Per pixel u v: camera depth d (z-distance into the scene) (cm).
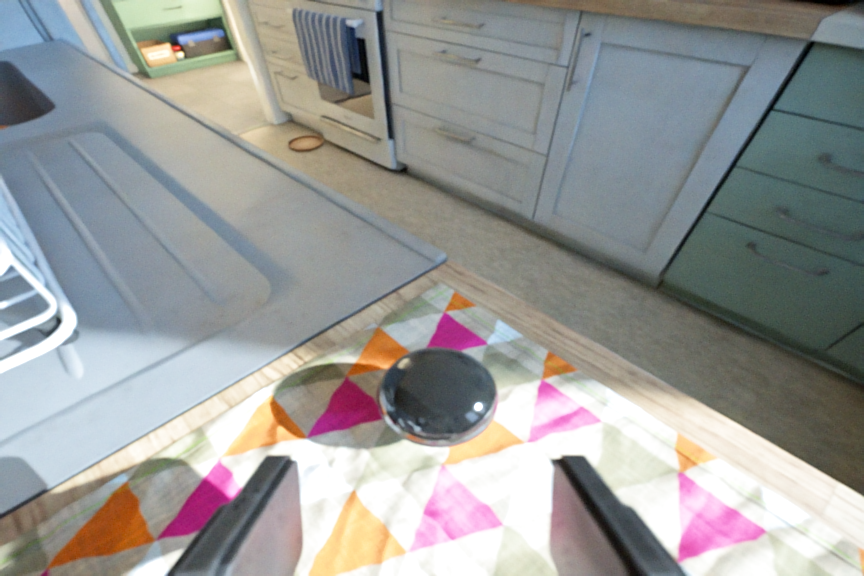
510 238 168.6
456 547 15.2
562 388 20.0
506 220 177.9
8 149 44.2
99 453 18.4
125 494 17.0
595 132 122.1
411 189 199.2
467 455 17.7
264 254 28.5
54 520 16.3
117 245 31.0
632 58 103.7
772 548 14.8
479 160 163.0
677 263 127.2
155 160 39.9
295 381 20.8
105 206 35.2
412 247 28.2
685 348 125.8
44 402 21.2
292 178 36.2
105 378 22.2
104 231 32.5
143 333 24.5
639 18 97.0
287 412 19.5
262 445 18.4
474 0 123.8
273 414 19.5
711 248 116.9
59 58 70.0
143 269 28.8
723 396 113.4
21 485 17.5
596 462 17.3
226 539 6.8
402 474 17.2
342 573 14.7
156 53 338.3
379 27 156.6
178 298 26.6
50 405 21.1
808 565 14.4
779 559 14.6
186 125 46.0
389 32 155.6
